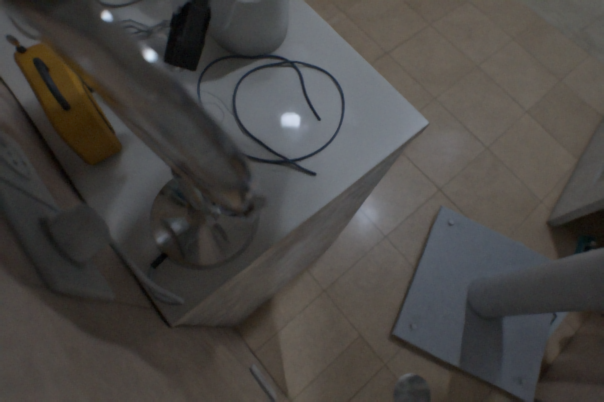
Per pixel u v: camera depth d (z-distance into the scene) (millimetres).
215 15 285
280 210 445
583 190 1277
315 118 496
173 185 428
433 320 1181
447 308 1198
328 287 1225
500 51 1676
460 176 1420
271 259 532
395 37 1642
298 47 536
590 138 1549
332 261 1256
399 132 501
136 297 358
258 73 514
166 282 404
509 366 1149
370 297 1225
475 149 1471
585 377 1056
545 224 1382
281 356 1137
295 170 466
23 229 205
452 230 1297
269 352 1138
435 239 1279
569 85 1646
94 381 175
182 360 348
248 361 847
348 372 1138
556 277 828
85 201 428
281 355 1138
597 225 1402
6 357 134
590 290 739
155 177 446
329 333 1173
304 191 457
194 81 499
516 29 1740
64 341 175
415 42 1643
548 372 1176
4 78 475
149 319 345
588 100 1625
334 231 888
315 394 1108
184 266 406
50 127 456
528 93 1603
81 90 383
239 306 742
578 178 1381
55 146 448
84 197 429
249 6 439
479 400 1140
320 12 1654
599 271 714
